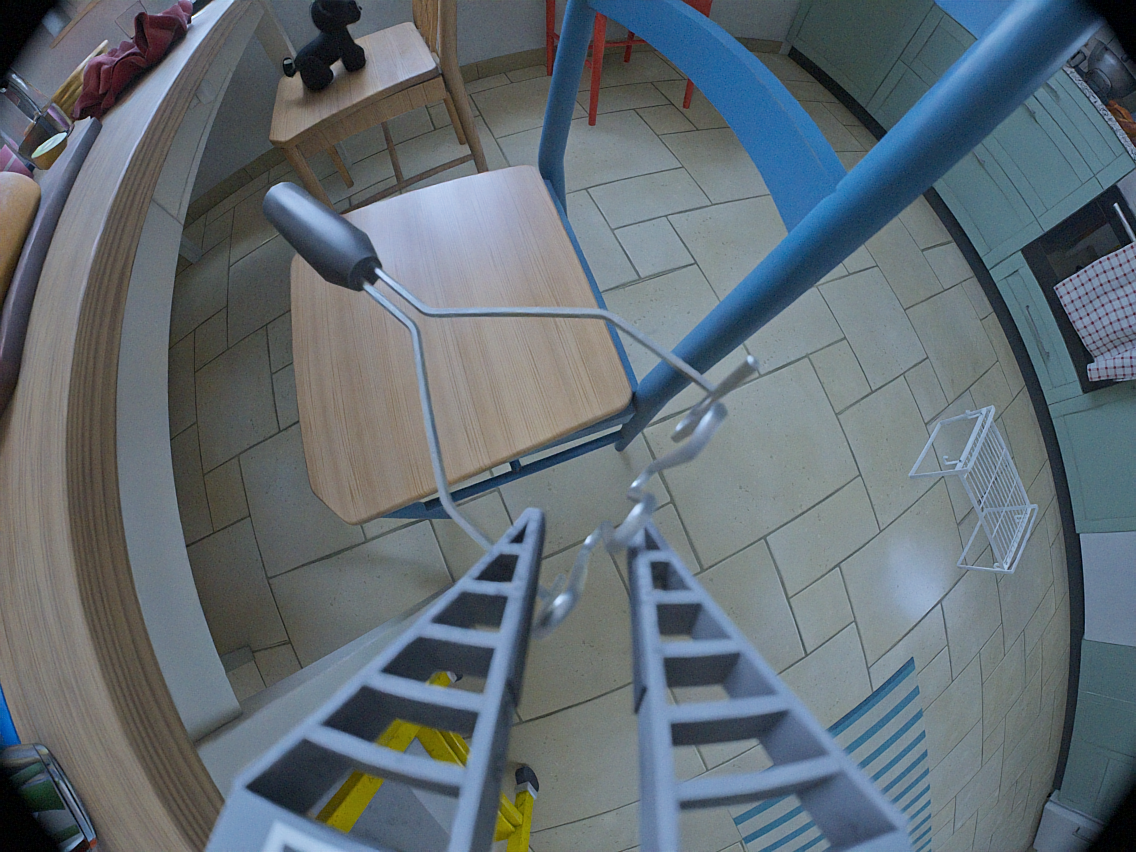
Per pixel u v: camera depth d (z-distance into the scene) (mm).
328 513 785
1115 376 441
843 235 134
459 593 74
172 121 140
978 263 963
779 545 792
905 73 771
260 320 883
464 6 791
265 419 825
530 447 367
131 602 82
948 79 59
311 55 425
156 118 121
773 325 904
